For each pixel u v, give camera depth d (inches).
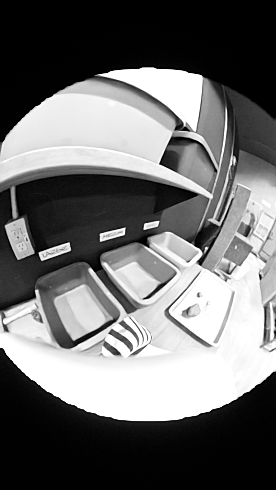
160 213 25.51
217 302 15.92
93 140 2.79
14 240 5.07
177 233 40.09
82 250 15.20
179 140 7.29
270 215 88.87
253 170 92.23
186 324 11.32
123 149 4.10
